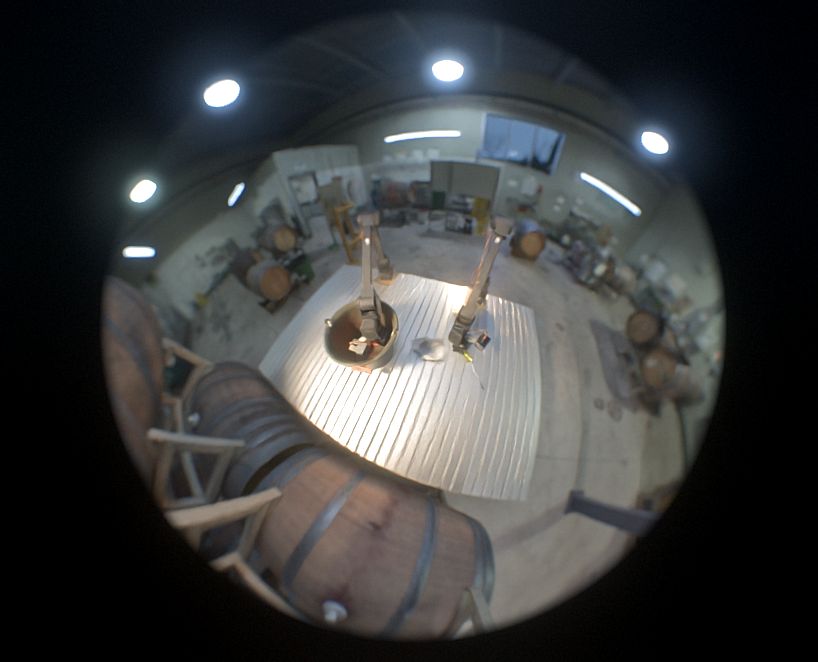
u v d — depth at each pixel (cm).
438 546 17.9
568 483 53.3
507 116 142.7
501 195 351.1
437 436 50.4
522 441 44.8
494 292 197.6
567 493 47.4
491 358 69.8
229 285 299.6
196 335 172.9
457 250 270.8
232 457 21.1
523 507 53.8
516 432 47.3
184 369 94.8
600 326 152.0
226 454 18.6
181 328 128.8
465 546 17.8
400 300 94.3
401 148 326.7
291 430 51.0
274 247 196.7
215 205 195.3
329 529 17.1
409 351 73.7
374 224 54.2
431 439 50.7
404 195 300.1
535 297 191.9
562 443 79.1
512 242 287.2
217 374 43.5
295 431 52.7
